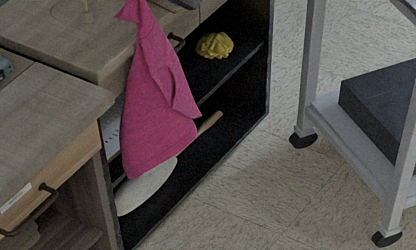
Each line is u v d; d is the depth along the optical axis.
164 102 1.916
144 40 1.757
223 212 2.599
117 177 2.141
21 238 1.963
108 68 1.750
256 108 2.673
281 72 2.938
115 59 1.754
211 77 2.345
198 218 2.583
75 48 1.763
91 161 1.840
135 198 2.391
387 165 2.448
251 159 2.718
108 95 1.668
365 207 2.629
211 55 2.363
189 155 2.567
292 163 2.715
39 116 1.631
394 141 2.384
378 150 2.478
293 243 2.544
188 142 2.016
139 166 2.038
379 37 3.052
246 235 2.554
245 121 2.650
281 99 2.868
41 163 1.593
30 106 1.644
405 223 2.600
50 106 1.646
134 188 2.397
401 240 2.565
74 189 1.967
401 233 2.523
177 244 2.528
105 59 1.749
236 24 2.436
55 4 1.835
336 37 3.044
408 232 2.582
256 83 2.586
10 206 1.626
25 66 1.703
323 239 2.556
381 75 2.511
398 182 2.291
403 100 2.458
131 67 1.829
